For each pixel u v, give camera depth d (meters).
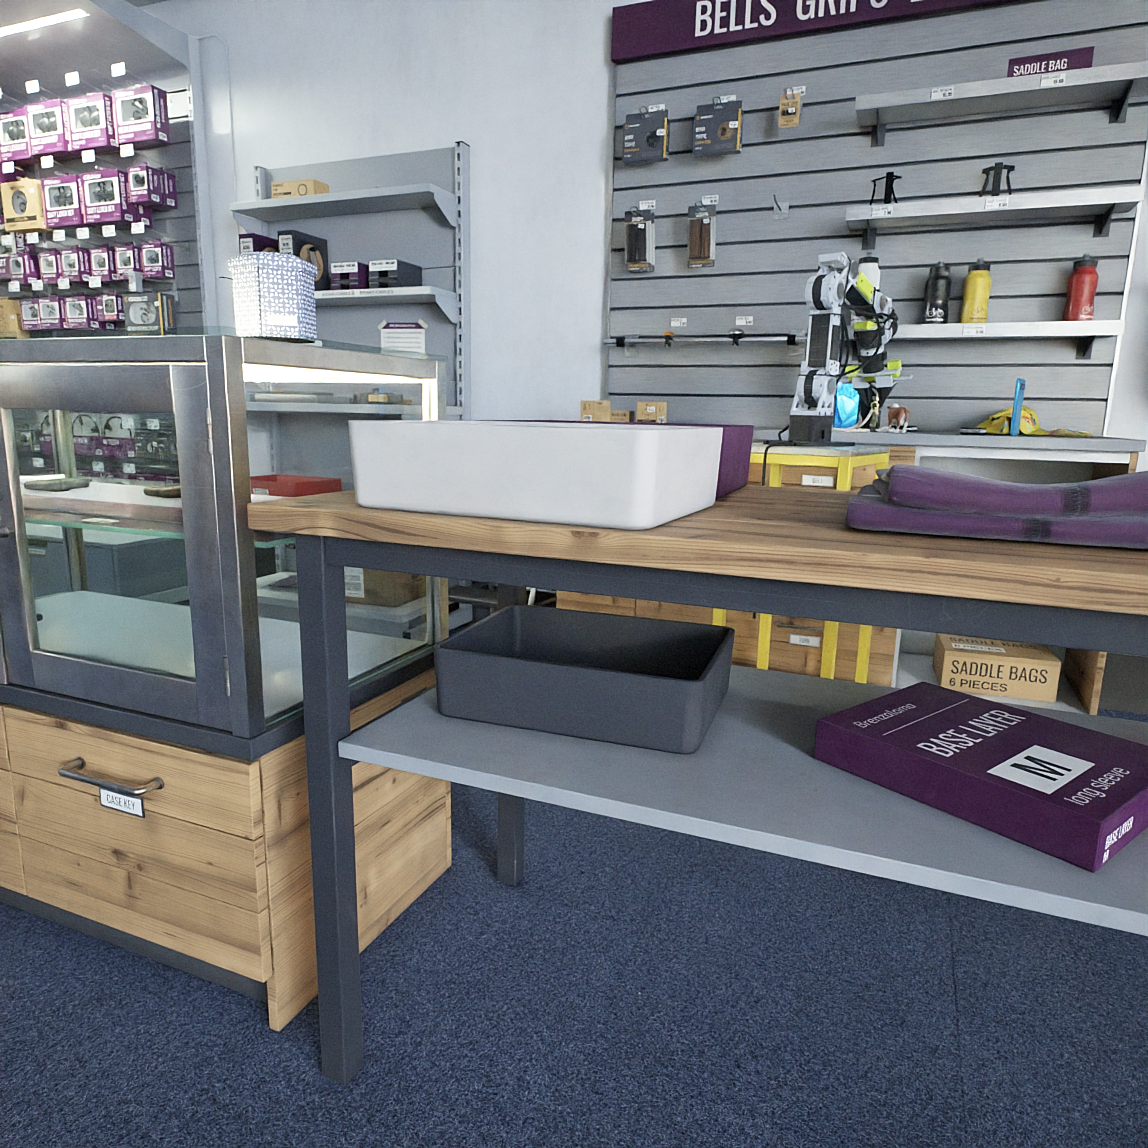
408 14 3.008
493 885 1.520
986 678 2.309
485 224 3.039
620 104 2.736
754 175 2.613
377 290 2.999
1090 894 0.688
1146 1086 1.091
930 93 2.238
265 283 1.077
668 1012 1.207
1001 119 2.340
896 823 0.802
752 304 2.699
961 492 0.705
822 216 2.557
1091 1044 1.162
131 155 3.551
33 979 1.248
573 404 3.033
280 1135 0.990
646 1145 0.987
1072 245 2.318
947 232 2.436
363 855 1.303
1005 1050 1.148
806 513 0.919
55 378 1.065
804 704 1.128
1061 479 2.452
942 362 2.500
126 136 3.309
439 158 3.028
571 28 2.787
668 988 1.258
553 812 1.802
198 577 1.029
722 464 1.025
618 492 0.749
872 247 2.516
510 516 0.805
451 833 1.703
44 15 3.049
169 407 0.996
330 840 0.989
